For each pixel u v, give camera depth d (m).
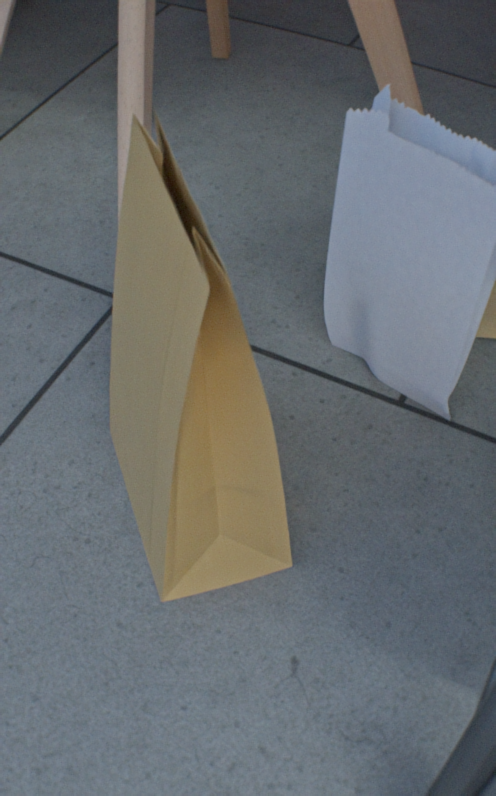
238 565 0.733
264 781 0.633
